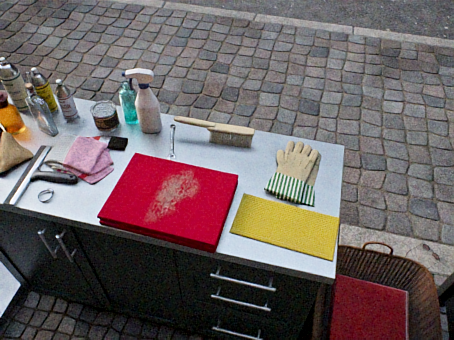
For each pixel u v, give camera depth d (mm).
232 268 1206
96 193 1241
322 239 1140
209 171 1249
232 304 1430
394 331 1672
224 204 1166
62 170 1294
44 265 1590
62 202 1216
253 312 1438
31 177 1263
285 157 1322
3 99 1300
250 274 1208
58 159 1283
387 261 1830
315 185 1277
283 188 1235
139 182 1216
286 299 1278
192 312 1566
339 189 1268
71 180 1251
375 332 1667
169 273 1343
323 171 1317
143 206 1157
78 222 1179
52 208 1201
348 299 1754
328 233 1153
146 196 1181
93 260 1434
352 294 1771
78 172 1269
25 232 1393
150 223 1119
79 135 1409
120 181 1217
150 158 1282
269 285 1169
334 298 1750
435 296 1672
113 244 1296
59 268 1575
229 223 1176
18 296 1930
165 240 1129
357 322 1693
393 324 1692
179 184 1211
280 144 1396
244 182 1280
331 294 1808
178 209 1152
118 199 1172
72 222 1188
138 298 1615
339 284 1796
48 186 1256
